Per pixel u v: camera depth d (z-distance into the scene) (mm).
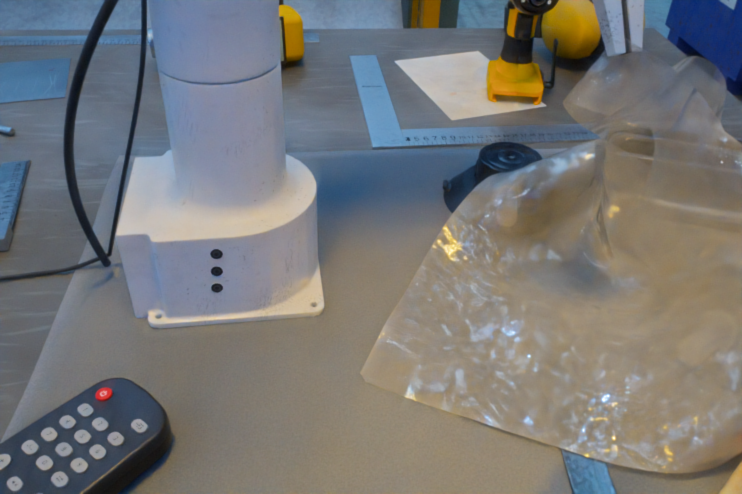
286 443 419
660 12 3893
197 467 405
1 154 691
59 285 535
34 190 640
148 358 472
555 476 406
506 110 799
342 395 450
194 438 421
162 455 401
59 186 647
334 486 397
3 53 894
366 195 642
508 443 423
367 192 646
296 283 513
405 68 889
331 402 446
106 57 893
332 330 498
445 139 733
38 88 810
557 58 930
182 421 431
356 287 537
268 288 495
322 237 588
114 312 508
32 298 522
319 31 988
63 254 566
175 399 444
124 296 522
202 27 393
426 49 944
